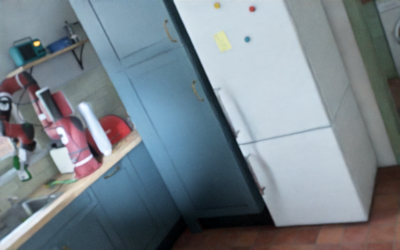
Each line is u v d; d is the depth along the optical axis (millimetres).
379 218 2393
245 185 2675
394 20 3959
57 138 2702
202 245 2964
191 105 2589
